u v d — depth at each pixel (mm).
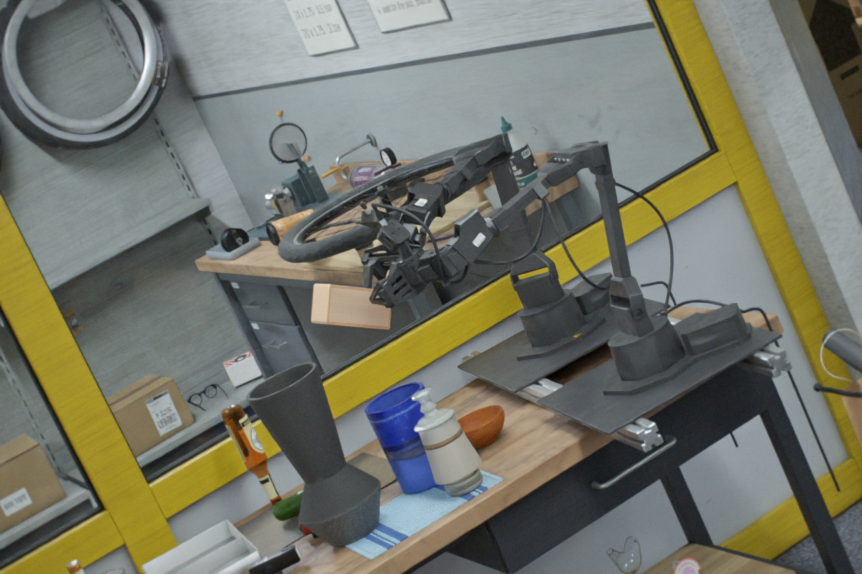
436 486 4011
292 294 6835
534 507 3927
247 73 7808
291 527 4170
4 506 7863
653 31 5117
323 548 3972
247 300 7177
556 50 5602
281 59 7427
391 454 4010
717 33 4871
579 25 5425
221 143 8489
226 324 8591
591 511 3977
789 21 4868
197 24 8027
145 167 8428
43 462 7910
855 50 8272
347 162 7361
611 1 5222
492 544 3920
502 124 5869
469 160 4279
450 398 4539
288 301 6832
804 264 5041
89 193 8336
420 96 6531
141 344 8444
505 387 4266
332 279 6097
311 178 7122
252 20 7487
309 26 7018
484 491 3873
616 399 3880
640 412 3752
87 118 8323
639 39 5195
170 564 4241
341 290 3910
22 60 8207
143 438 8068
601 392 3958
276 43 7392
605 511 3990
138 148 8413
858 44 8277
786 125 4877
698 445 4071
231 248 6981
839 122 4935
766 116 4865
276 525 4226
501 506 3853
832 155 4933
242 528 4308
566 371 4350
